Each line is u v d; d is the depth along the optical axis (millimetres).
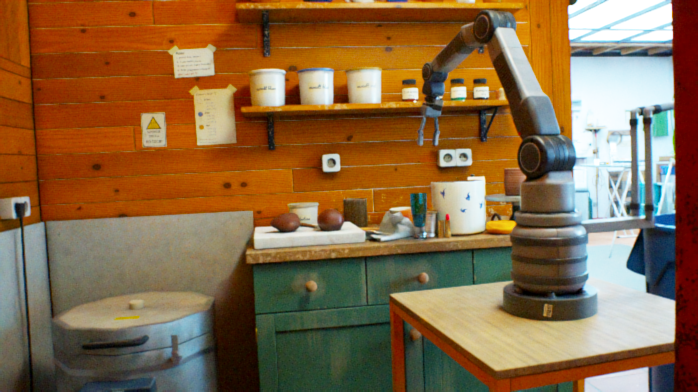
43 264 2015
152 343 1533
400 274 1701
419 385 1727
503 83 1299
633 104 7957
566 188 1183
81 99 2062
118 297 1884
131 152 2097
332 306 1676
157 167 2114
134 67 2083
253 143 2160
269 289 1646
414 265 1706
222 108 2136
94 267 2079
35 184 2029
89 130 2072
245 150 2158
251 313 2172
